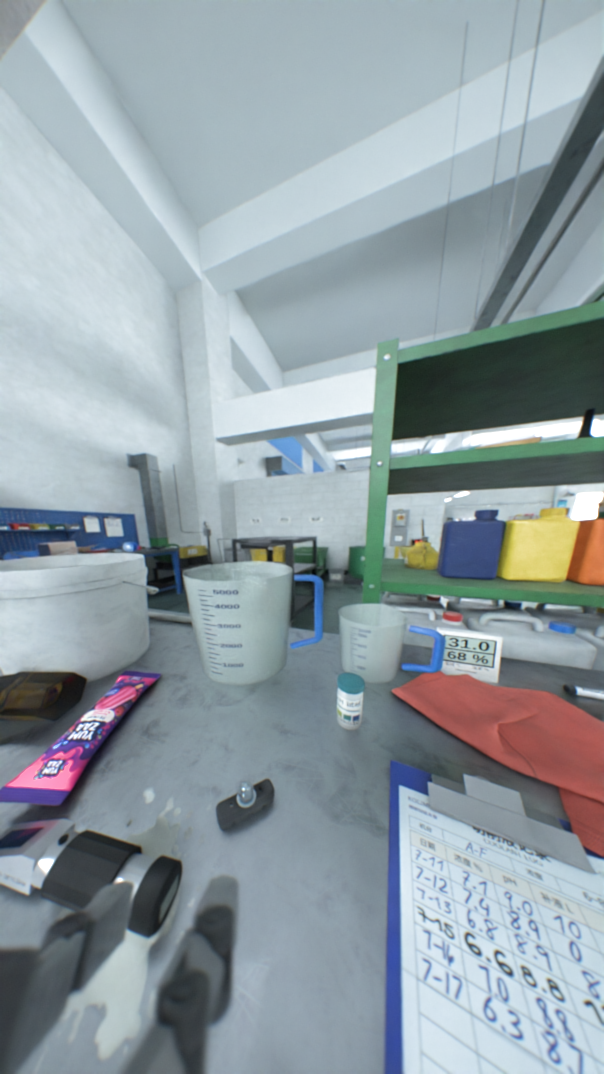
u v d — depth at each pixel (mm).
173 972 69
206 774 249
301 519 4577
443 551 562
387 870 178
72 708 344
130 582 408
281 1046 118
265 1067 113
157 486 3416
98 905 94
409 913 156
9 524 2188
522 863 179
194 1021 59
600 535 458
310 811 215
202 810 217
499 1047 116
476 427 735
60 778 231
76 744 259
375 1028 122
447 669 409
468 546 534
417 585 514
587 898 161
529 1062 112
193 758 267
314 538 2406
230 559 4331
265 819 210
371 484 498
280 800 224
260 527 4909
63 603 356
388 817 210
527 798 223
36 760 244
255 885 171
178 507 4197
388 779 242
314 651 493
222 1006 72
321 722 313
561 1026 120
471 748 274
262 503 4776
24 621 344
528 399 574
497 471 514
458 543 540
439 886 168
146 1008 128
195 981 65
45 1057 116
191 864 182
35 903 164
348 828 203
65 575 350
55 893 157
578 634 566
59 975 75
